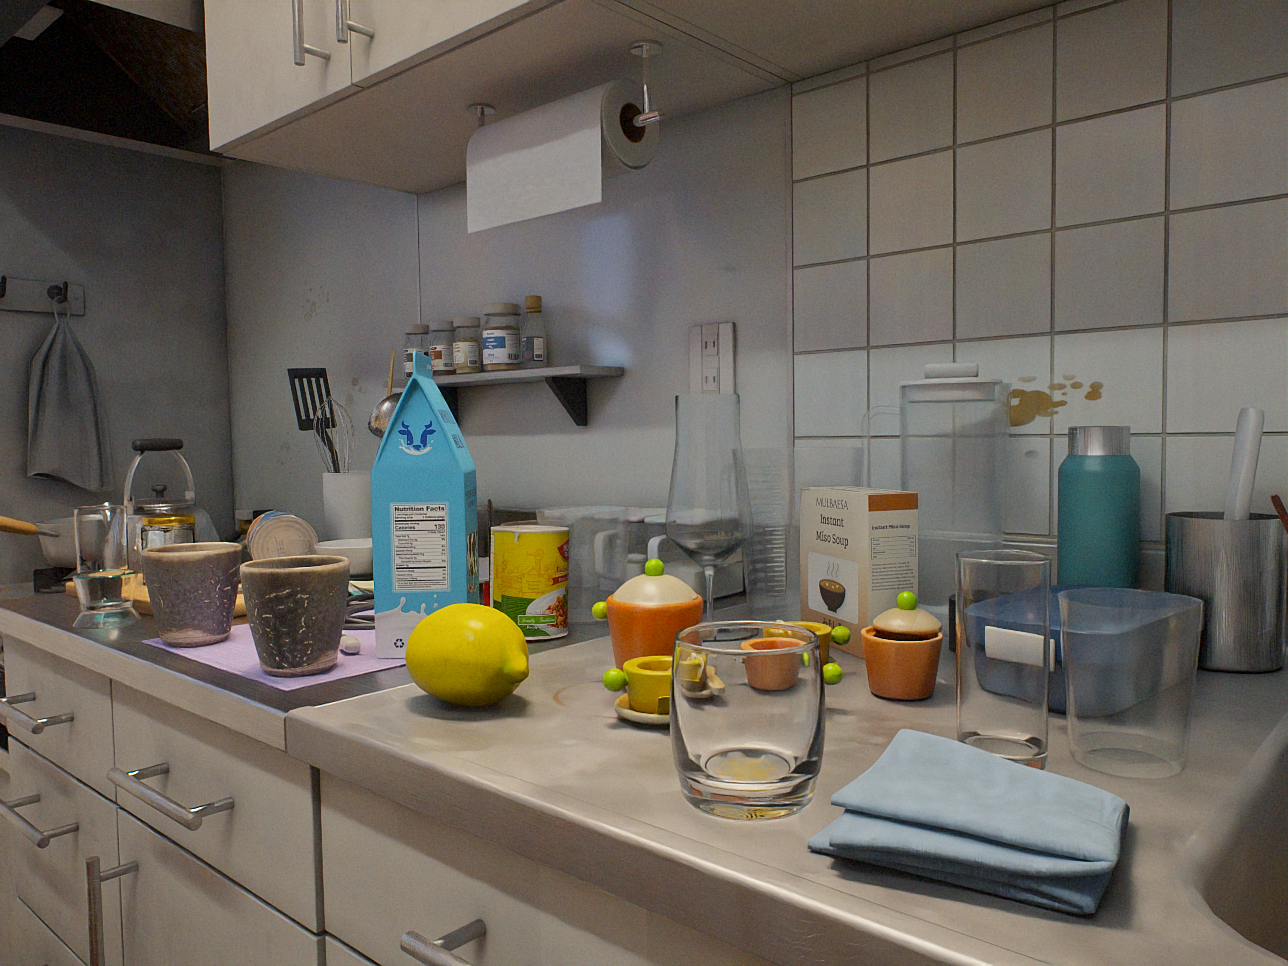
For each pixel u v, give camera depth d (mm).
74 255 1886
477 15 960
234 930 792
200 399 2074
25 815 1164
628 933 492
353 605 1087
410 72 1076
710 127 1207
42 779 1113
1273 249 816
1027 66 944
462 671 657
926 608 1025
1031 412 957
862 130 1066
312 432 1892
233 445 2121
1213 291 847
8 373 1808
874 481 1077
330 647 785
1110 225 900
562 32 975
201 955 838
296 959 723
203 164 2066
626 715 634
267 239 1974
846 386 1095
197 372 2068
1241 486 766
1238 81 827
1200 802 495
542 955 538
